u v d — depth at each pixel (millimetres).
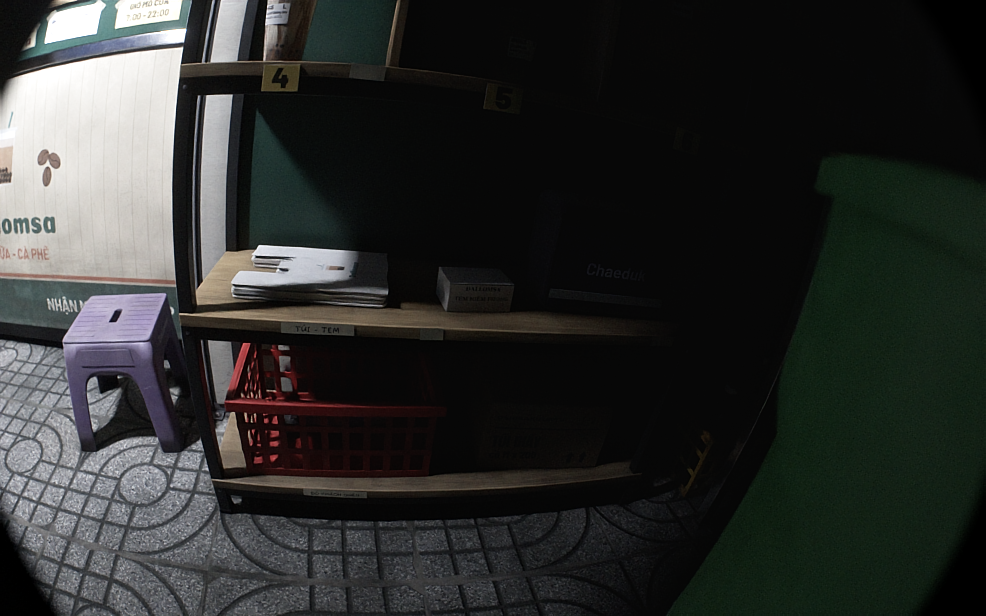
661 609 745
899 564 70
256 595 641
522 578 802
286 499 803
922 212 79
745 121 690
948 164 1347
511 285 792
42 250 895
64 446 753
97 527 618
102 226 941
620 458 1027
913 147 1240
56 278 942
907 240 98
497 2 796
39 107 733
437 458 945
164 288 1062
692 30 708
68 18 654
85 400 750
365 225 931
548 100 611
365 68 539
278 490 782
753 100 676
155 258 1024
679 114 739
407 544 837
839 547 98
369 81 554
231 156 788
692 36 703
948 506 60
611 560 863
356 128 846
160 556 633
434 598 731
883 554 78
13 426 712
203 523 743
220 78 498
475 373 1049
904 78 1099
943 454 68
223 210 867
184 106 497
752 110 684
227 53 735
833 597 91
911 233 96
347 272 792
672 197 1092
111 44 744
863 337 119
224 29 710
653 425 931
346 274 783
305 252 848
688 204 1102
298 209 883
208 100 764
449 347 743
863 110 1101
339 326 679
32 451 686
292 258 817
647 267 832
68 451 747
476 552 848
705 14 705
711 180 1096
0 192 770
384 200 919
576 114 633
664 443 1256
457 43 818
